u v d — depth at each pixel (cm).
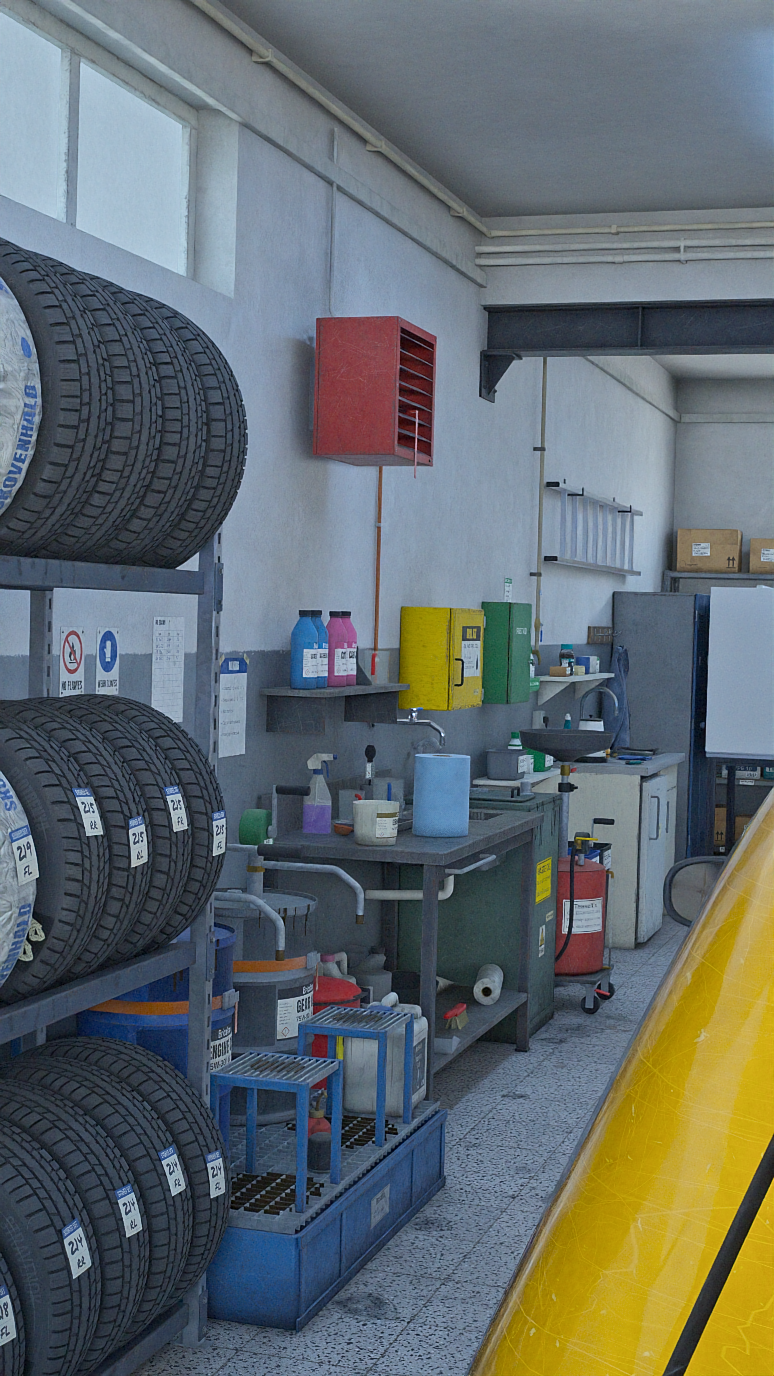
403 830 632.6
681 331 812.6
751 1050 64.0
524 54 582.9
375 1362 405.0
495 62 592.2
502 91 624.7
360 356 598.5
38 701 375.5
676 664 1129.5
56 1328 327.3
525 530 921.3
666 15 541.0
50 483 320.8
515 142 691.2
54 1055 395.7
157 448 358.1
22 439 305.8
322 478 639.6
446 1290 450.2
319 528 638.7
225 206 559.5
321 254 630.1
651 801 939.5
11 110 460.4
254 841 500.7
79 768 345.9
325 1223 435.4
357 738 686.1
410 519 738.3
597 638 1091.7
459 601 811.2
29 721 353.6
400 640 729.9
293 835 609.5
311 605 634.1
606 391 1100.3
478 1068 676.8
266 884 593.9
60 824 331.3
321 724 592.0
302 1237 420.6
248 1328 422.5
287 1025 504.6
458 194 778.8
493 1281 457.3
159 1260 367.8
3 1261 320.7
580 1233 65.2
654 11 537.8
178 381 362.0
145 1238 360.1
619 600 1138.8
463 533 813.2
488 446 847.9
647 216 801.0
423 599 759.4
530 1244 69.9
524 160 717.9
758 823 72.9
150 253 539.6
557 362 974.7
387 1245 481.8
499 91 624.8
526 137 683.6
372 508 692.5
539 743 778.5
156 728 389.8
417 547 748.7
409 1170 501.9
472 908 720.2
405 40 572.0
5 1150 335.5
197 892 389.9
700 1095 64.2
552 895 755.8
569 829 942.2
